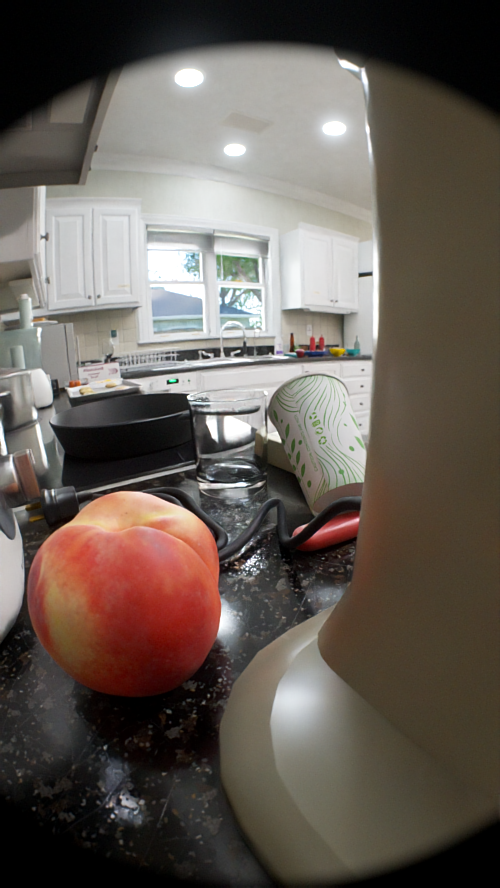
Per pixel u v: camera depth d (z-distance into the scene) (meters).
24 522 0.274
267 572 0.215
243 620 0.176
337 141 1.868
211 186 2.392
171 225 2.336
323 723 0.086
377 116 0.055
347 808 0.060
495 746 0.058
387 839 0.050
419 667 0.082
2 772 0.080
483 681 0.065
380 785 0.065
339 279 3.047
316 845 0.052
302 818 0.059
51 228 1.661
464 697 0.069
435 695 0.075
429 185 0.053
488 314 0.053
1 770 0.080
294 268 2.858
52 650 0.097
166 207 2.275
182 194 2.297
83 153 0.623
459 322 0.058
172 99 1.316
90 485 0.350
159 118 1.495
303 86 1.254
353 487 0.250
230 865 0.063
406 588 0.084
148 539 0.112
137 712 0.119
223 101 1.392
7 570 0.151
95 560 0.103
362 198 2.936
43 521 0.277
